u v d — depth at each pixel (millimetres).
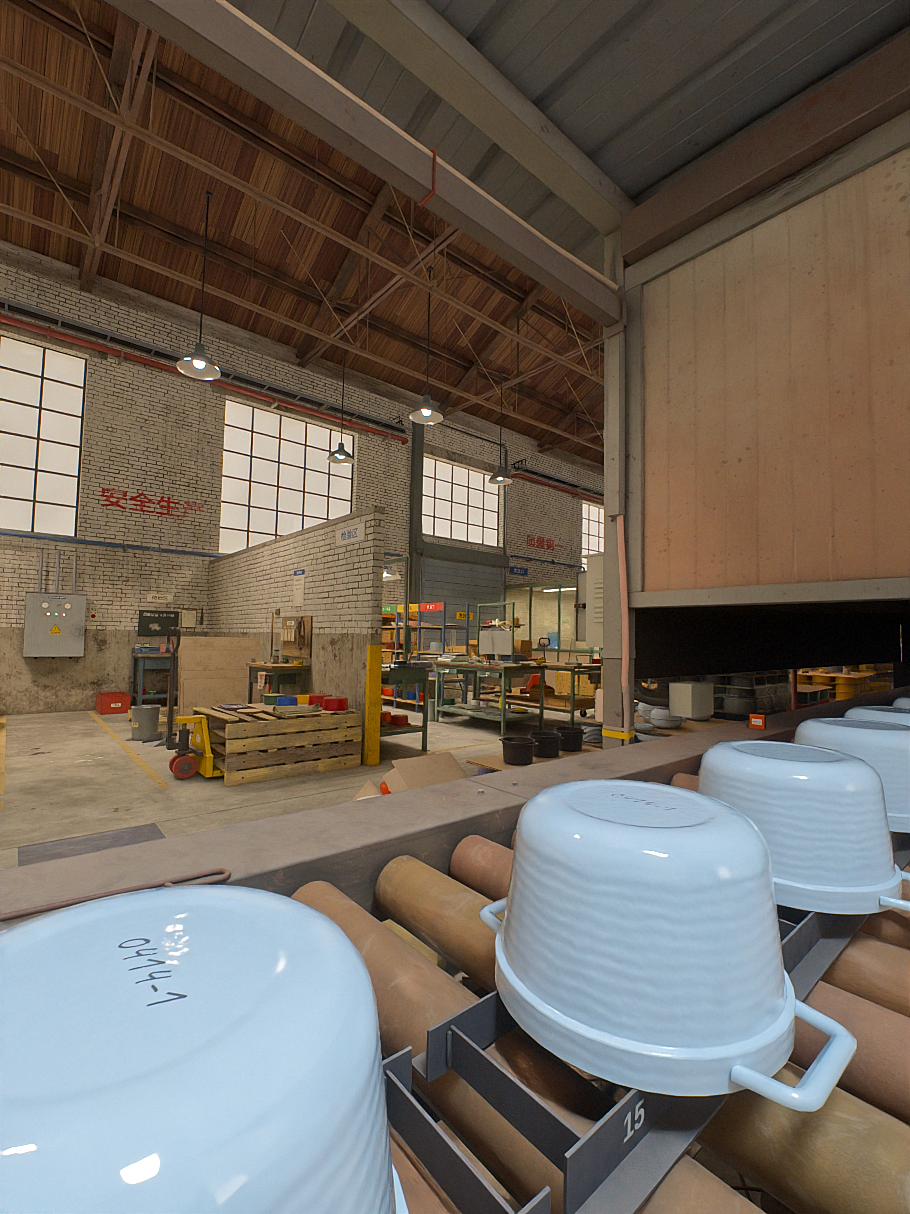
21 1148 142
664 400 2045
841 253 1612
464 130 1871
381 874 797
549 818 437
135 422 8302
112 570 8067
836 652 4020
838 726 933
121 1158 143
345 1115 184
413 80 1705
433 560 11963
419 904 718
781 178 1727
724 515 1855
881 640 4955
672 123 1839
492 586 13133
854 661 4340
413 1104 341
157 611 8434
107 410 8060
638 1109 349
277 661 6043
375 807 976
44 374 7699
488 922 529
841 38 1536
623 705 2100
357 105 1355
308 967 226
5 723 6571
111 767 4585
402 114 1792
